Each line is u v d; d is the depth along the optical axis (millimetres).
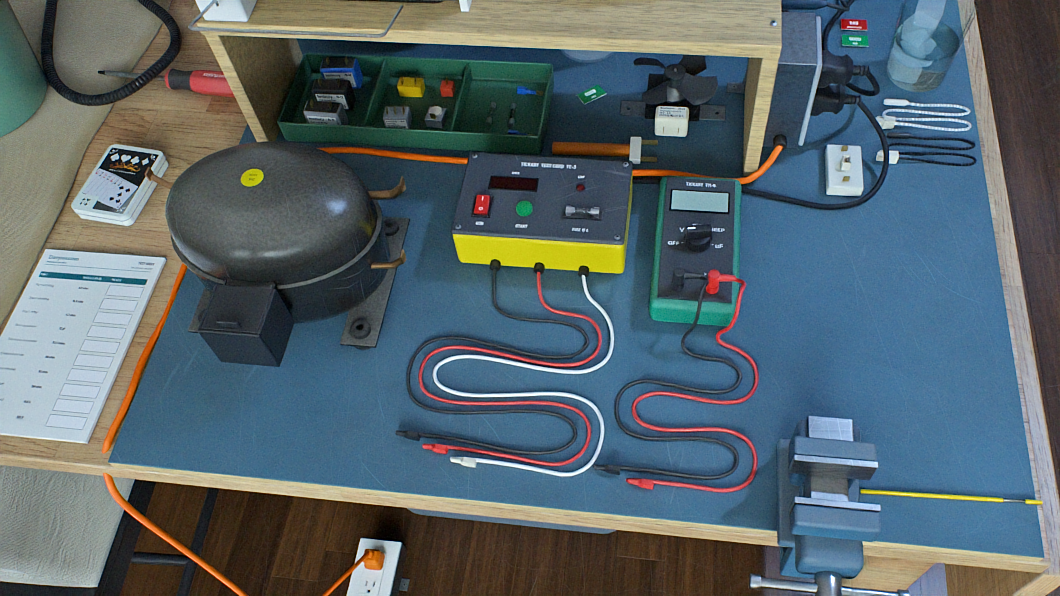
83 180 1054
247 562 1570
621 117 1035
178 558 1365
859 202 943
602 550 1544
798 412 827
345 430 845
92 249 998
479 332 893
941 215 935
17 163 1070
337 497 841
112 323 938
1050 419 1621
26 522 1069
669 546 1541
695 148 1004
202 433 852
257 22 879
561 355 870
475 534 1572
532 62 1049
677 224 905
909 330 866
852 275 903
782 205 954
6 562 1046
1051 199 1879
